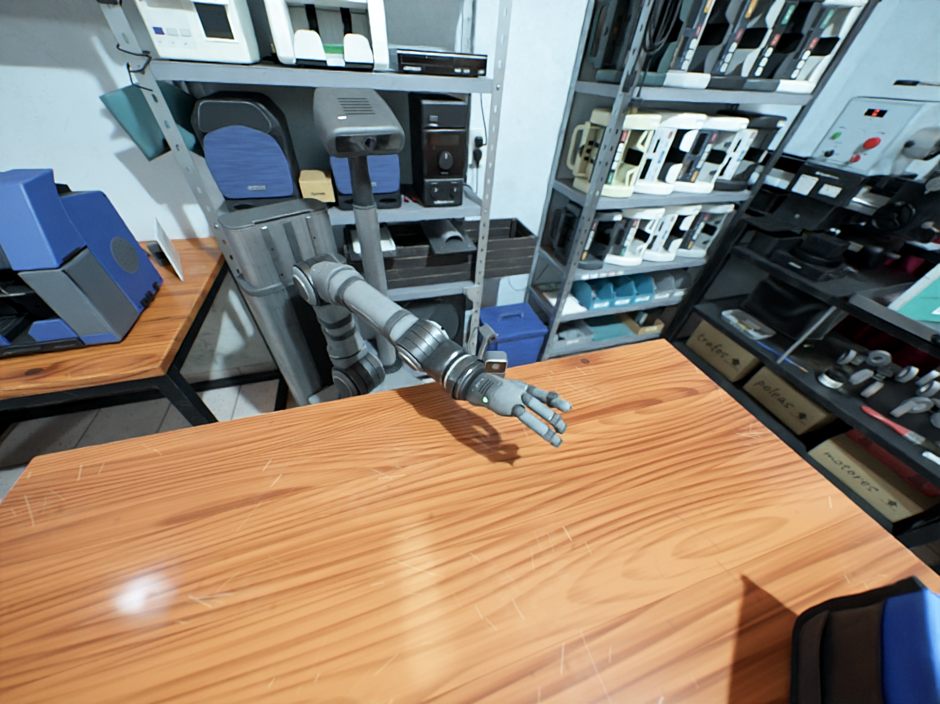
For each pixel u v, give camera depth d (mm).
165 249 946
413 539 372
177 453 435
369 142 566
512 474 436
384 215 1071
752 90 1182
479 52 1118
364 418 492
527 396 361
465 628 316
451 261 1301
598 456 463
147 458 428
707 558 372
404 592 335
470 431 484
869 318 1132
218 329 1515
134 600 320
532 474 438
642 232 1524
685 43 1030
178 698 274
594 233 1406
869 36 1484
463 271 1348
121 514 377
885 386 1343
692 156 1315
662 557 371
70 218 697
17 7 797
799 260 1313
